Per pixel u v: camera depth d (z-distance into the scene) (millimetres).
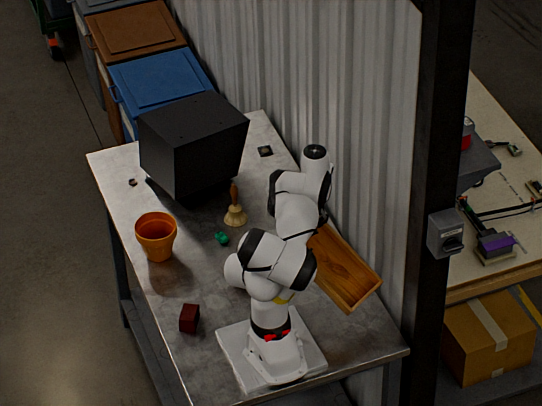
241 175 4464
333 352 3839
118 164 4526
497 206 4309
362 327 3912
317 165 3594
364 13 3552
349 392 4714
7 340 5111
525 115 6117
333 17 3817
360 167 3940
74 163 5934
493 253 4085
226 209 4333
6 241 5548
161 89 5296
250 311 3975
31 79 6441
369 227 4004
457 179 3424
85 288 5321
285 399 4621
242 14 4788
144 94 5274
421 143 3353
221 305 3998
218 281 4077
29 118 6200
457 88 3201
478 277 4060
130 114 5203
